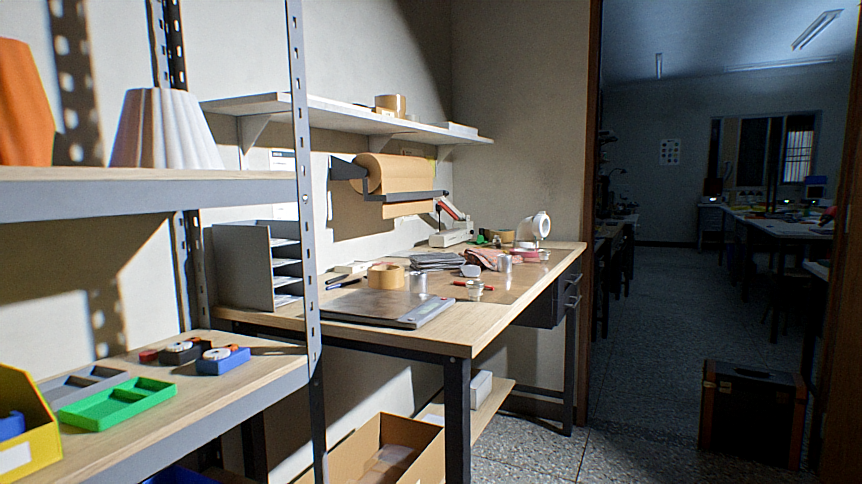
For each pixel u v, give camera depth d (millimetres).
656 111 7569
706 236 7517
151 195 583
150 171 580
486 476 1854
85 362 849
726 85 7105
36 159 554
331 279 1285
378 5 1645
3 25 719
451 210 2013
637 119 7708
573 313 2029
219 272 1065
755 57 6030
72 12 802
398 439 1585
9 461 501
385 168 1415
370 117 1214
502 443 2084
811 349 2327
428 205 1695
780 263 3173
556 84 2034
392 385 1877
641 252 7309
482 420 1860
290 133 1288
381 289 1204
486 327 880
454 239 1987
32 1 750
